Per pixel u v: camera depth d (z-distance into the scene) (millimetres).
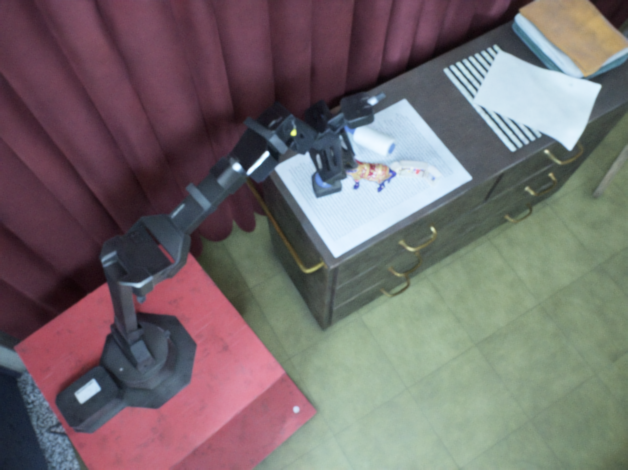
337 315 1801
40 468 1719
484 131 1467
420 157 1432
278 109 835
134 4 1015
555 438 1824
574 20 1549
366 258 1423
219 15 1200
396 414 1854
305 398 1863
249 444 1802
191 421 1142
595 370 1917
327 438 1822
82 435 1130
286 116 822
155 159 1423
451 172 1414
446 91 1522
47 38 1012
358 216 1361
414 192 1389
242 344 1209
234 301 2016
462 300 2021
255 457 1786
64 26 971
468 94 1512
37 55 988
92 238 1685
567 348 1948
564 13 1559
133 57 1149
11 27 913
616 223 2153
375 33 1480
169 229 846
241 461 1780
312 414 1841
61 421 1142
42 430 1830
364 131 1399
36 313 1770
